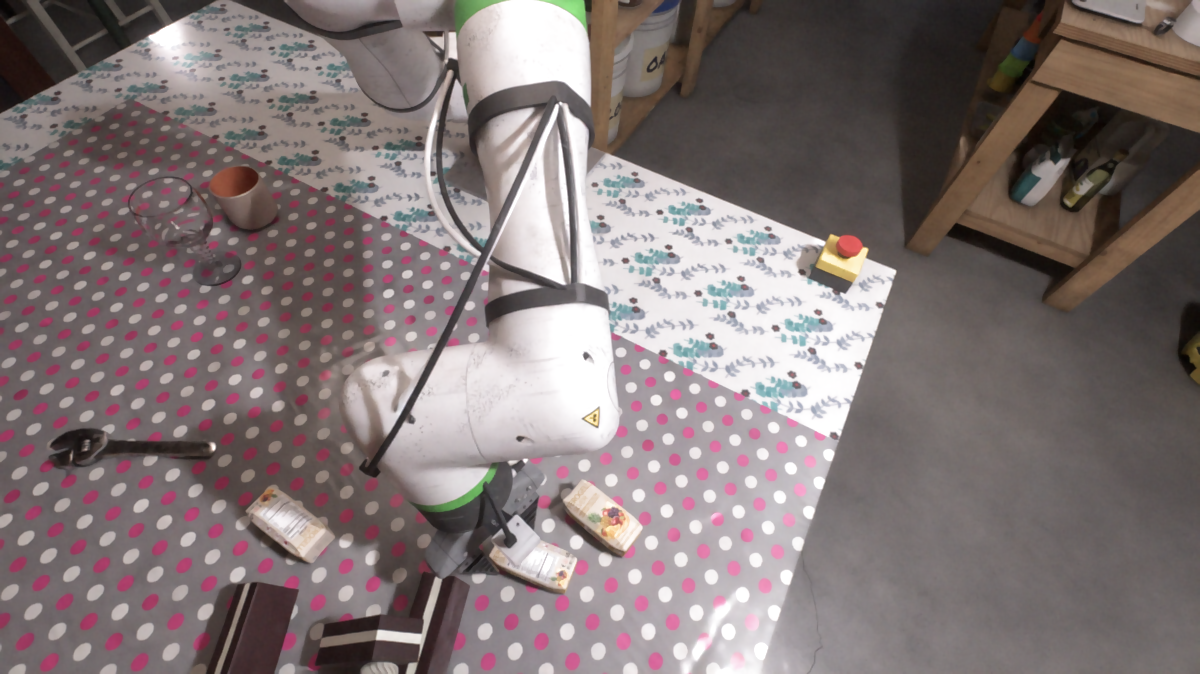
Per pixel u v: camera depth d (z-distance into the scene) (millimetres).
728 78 2714
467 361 455
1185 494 1682
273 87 1216
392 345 884
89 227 981
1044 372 1892
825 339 932
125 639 654
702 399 860
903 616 1461
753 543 748
